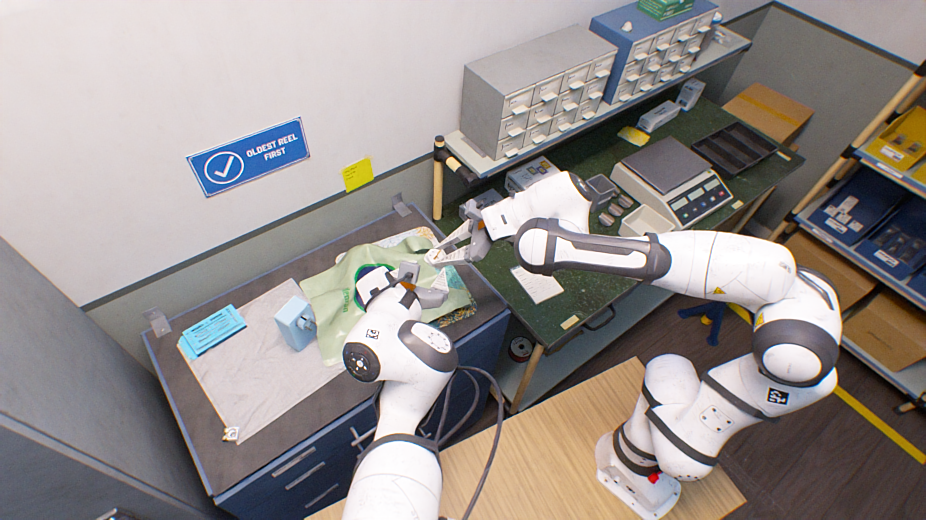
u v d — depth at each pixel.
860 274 2.154
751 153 1.904
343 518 0.524
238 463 1.049
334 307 1.230
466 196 1.706
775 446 2.103
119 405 0.970
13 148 0.805
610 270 0.771
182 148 0.983
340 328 1.247
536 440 1.266
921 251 2.074
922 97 1.981
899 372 2.174
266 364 1.188
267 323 1.255
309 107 1.101
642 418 1.050
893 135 1.924
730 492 1.215
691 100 2.035
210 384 1.149
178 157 0.991
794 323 0.676
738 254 0.714
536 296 1.457
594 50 1.339
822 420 2.186
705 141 1.938
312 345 1.224
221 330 1.220
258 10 0.894
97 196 0.944
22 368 0.684
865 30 2.028
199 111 0.953
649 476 1.102
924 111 1.839
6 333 0.695
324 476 1.315
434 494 0.553
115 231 1.016
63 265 0.996
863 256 2.039
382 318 0.767
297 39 0.976
